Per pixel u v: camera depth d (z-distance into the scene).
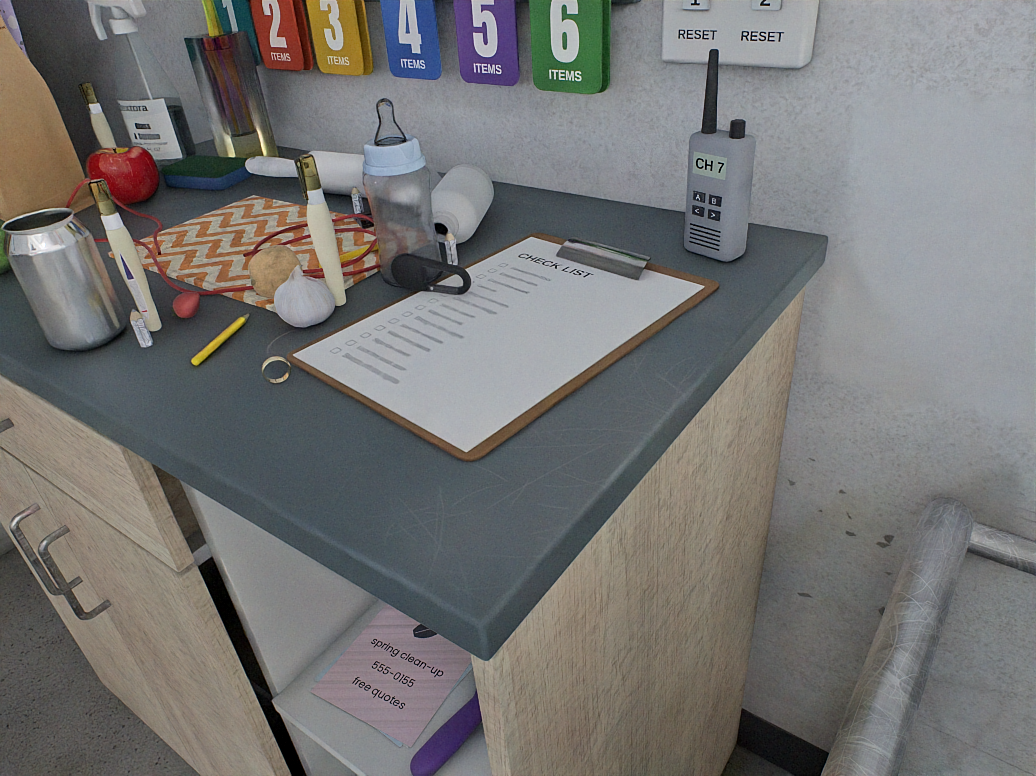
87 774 1.303
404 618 0.899
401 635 0.878
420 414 0.532
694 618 0.791
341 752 0.764
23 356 0.661
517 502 0.454
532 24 0.770
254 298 0.715
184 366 0.624
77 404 0.602
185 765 1.304
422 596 0.401
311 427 0.536
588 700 0.587
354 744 0.770
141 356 0.644
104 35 1.054
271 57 1.028
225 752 0.978
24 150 0.913
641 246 0.759
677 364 0.569
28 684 1.470
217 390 0.588
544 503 0.451
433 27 0.864
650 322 0.618
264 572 0.759
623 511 0.536
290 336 0.654
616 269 0.699
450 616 0.392
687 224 0.724
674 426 0.530
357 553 0.429
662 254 0.739
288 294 0.642
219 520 0.695
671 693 0.799
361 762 0.753
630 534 0.561
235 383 0.595
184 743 1.146
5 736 1.378
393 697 0.810
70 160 0.982
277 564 0.771
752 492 0.849
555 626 0.493
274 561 0.767
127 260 0.639
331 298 0.662
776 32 0.659
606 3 0.730
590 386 0.553
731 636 0.978
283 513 0.463
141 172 0.969
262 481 0.489
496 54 0.831
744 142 0.652
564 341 0.602
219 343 0.645
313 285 0.650
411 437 0.517
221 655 0.747
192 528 0.710
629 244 0.766
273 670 0.810
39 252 0.601
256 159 1.010
